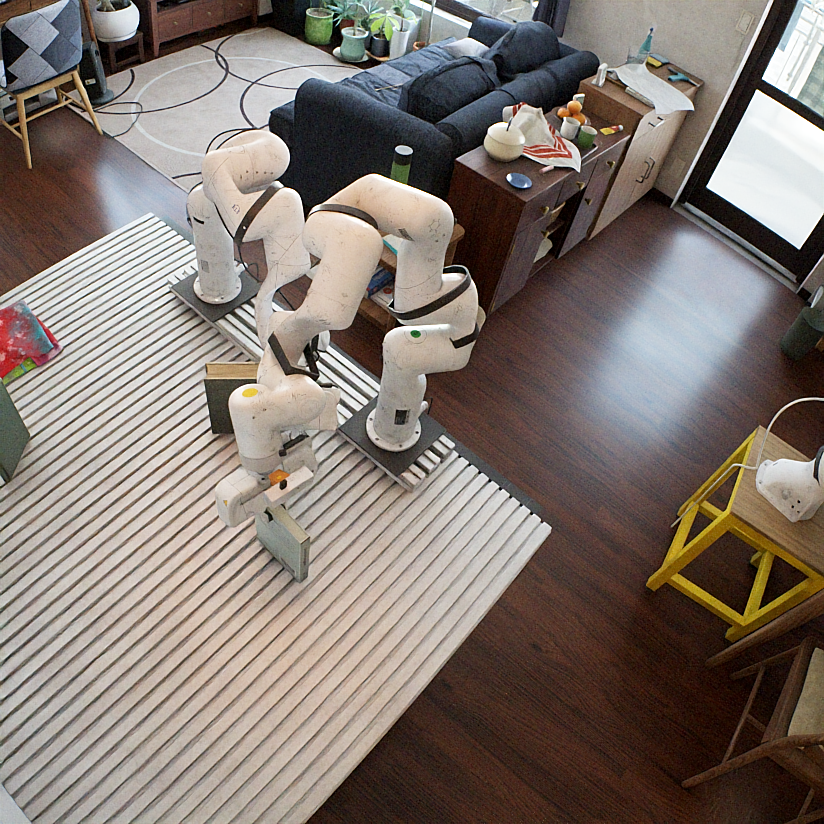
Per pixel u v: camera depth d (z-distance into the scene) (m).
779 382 2.902
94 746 1.027
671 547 2.123
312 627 1.234
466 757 1.749
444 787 1.690
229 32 4.223
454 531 1.393
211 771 1.044
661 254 3.335
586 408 2.596
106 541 1.259
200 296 1.605
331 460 1.450
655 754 1.814
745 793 1.756
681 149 3.386
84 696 1.065
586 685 1.925
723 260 3.424
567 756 1.785
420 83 2.474
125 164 3.110
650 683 1.953
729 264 3.412
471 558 1.362
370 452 1.423
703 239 3.512
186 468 1.379
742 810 1.721
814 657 1.589
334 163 2.721
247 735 1.093
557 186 2.340
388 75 3.111
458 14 3.869
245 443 1.018
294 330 1.056
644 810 1.706
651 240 3.398
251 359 1.580
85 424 1.405
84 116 3.339
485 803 1.676
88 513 1.278
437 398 2.505
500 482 1.489
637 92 2.673
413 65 3.234
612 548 2.231
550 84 2.769
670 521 2.335
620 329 2.914
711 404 2.731
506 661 1.939
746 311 3.182
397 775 1.693
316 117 2.611
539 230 2.497
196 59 3.886
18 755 0.974
